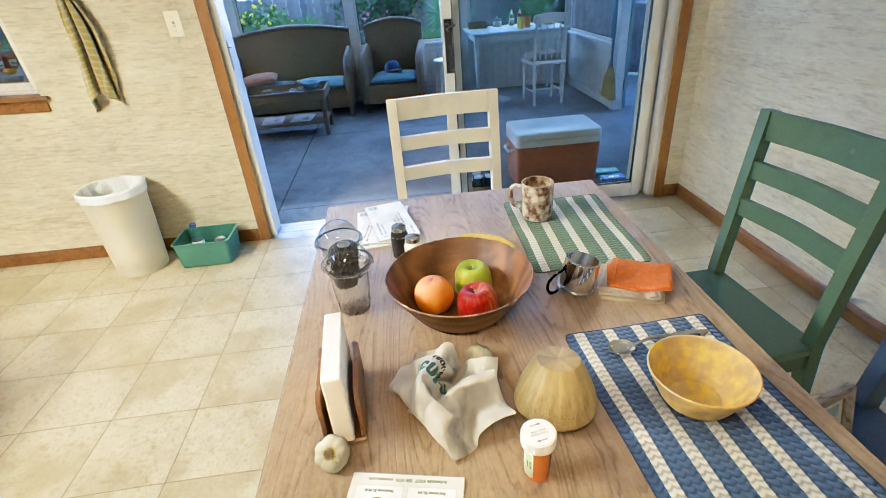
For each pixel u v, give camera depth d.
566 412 0.661
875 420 1.032
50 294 2.597
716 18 2.582
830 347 1.863
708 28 2.654
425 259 1.027
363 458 0.681
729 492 0.600
